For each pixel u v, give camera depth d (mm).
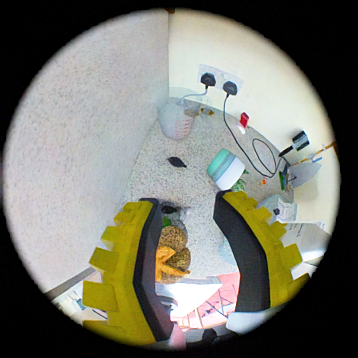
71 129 56
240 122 275
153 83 169
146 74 121
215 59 96
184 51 95
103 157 138
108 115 108
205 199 240
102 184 153
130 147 218
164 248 108
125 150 202
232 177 175
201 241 216
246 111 250
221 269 187
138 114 191
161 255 108
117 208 229
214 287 209
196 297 194
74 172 82
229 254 158
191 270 193
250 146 278
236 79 127
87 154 99
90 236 121
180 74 207
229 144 276
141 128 235
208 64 128
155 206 56
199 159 263
